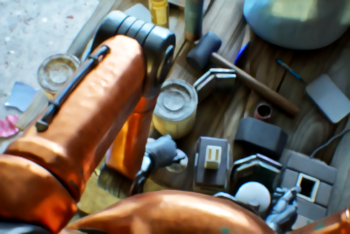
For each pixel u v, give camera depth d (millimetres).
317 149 1106
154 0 1080
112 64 495
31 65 2029
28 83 1993
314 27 1126
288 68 1193
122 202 556
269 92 1139
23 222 369
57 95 457
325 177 1012
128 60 507
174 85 1052
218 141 1044
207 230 518
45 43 2074
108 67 490
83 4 2160
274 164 1013
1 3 2162
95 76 476
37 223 372
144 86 545
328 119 1142
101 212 543
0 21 2122
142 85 536
